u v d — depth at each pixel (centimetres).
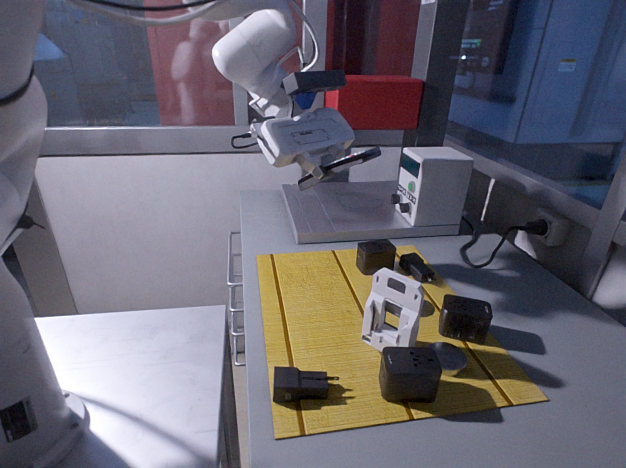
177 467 42.2
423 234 96.8
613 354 61.2
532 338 64.1
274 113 66.7
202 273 148.7
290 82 58.8
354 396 52.3
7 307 35.5
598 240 76.7
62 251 135.1
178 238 140.5
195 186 132.9
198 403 49.7
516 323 67.5
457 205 94.6
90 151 121.1
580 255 82.4
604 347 62.6
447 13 87.0
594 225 77.5
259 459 44.3
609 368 58.4
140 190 130.2
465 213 111.8
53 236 131.9
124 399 50.0
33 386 39.4
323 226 94.2
